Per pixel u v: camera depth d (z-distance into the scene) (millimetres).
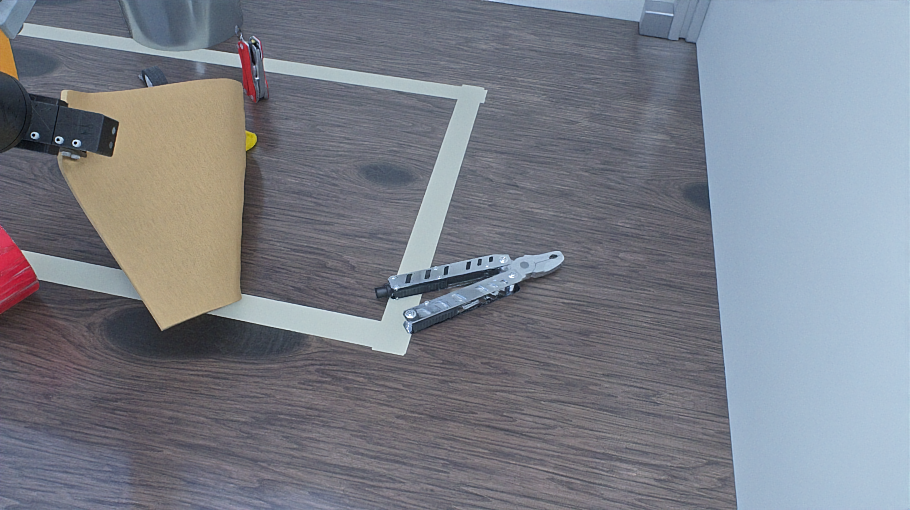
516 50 921
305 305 610
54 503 481
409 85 852
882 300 352
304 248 657
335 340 586
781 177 529
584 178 747
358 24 947
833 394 386
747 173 616
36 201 682
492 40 936
